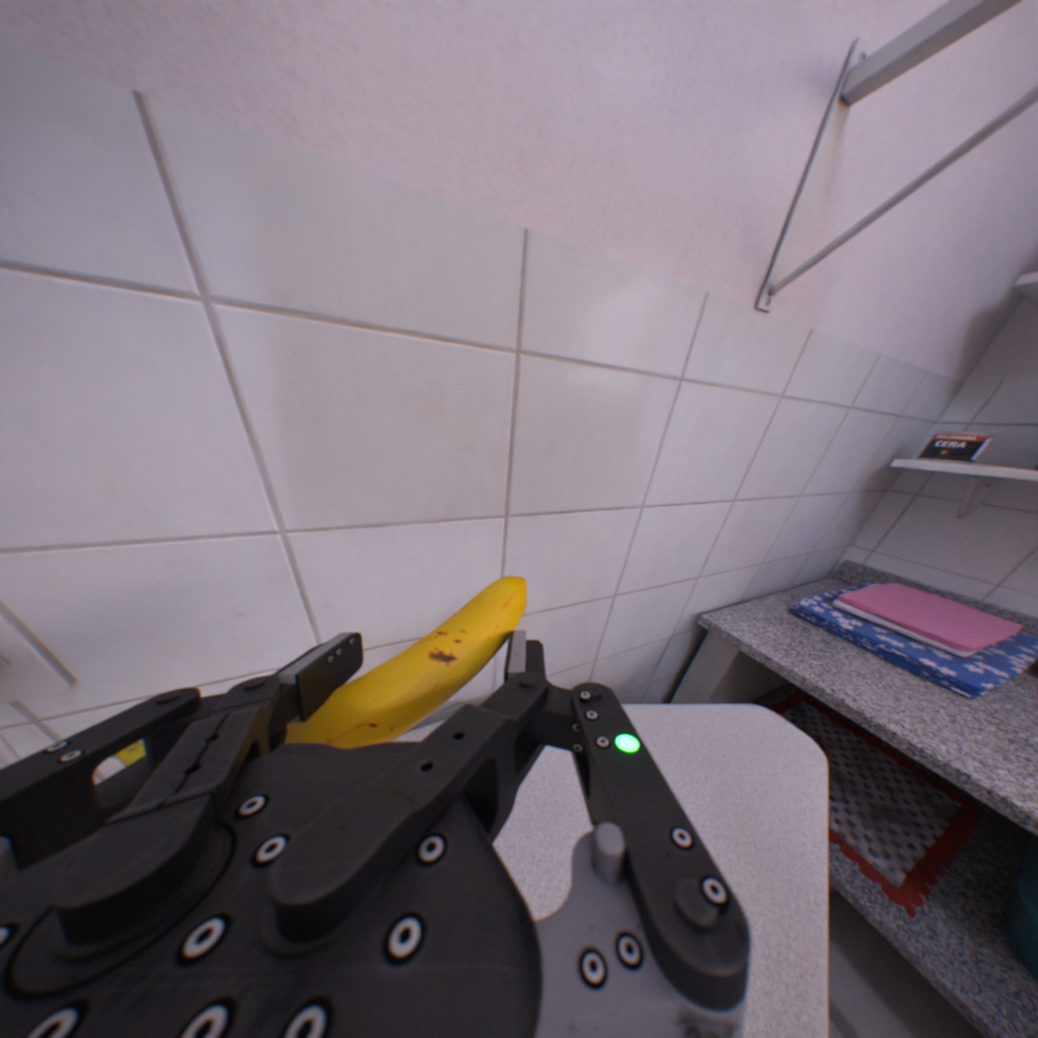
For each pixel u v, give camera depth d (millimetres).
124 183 161
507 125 208
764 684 877
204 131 163
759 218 309
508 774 76
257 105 166
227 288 192
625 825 53
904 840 610
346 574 313
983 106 352
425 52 180
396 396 256
